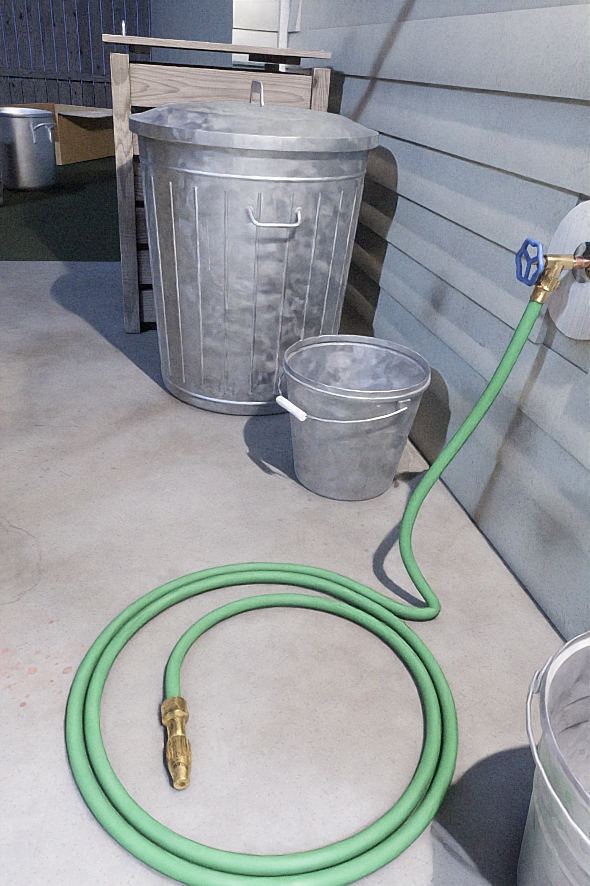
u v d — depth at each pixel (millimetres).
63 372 1731
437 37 1299
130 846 696
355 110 1749
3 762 785
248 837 727
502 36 1083
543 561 1061
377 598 1042
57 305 2174
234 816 746
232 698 884
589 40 886
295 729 849
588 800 510
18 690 873
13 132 3641
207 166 1293
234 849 715
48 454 1380
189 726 843
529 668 962
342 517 1254
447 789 777
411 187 1438
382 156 1595
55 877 680
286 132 1267
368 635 997
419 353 1447
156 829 710
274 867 685
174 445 1445
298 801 766
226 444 1463
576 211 919
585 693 692
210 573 1070
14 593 1026
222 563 1118
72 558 1105
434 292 1368
